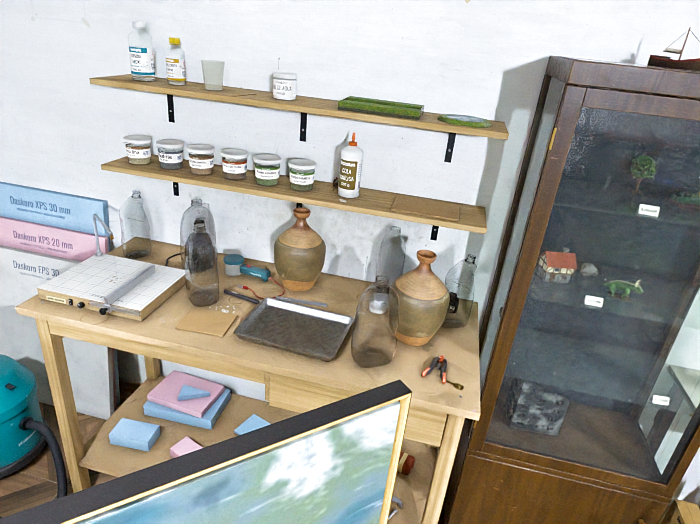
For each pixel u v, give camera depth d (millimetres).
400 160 1629
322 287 1760
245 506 875
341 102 1409
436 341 1516
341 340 1431
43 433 1843
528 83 1448
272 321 1529
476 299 1770
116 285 1561
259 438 847
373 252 1789
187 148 1616
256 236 1876
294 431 869
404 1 1435
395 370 1367
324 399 1357
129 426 1902
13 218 2066
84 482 1845
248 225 1865
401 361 1407
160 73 1699
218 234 1912
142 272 1601
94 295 1496
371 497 1088
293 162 1577
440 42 1457
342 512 1052
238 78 1643
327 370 1340
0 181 2054
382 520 1160
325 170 1703
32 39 1758
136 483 745
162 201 1910
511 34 1406
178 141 1688
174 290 1620
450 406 1254
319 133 1655
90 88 1784
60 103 1838
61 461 1845
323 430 910
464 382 1347
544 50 1404
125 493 728
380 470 1061
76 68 1765
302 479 930
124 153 1862
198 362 1438
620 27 1340
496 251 1680
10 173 2026
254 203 1820
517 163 1547
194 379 2136
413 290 1398
